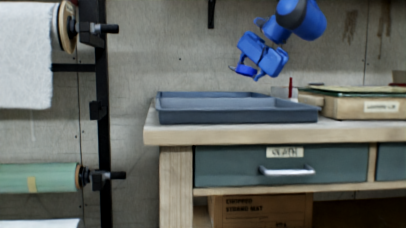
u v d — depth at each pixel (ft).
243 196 3.680
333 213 4.280
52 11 3.013
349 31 4.800
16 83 3.021
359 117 2.534
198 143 2.207
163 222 2.337
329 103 2.626
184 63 4.554
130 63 4.461
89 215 4.674
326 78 4.853
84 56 4.372
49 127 4.439
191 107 3.108
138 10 4.381
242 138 2.242
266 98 3.208
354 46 4.841
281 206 3.740
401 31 4.906
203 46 4.556
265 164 2.367
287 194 3.727
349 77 4.897
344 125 2.332
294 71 4.775
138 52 4.455
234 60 4.639
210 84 4.641
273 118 2.343
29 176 3.541
